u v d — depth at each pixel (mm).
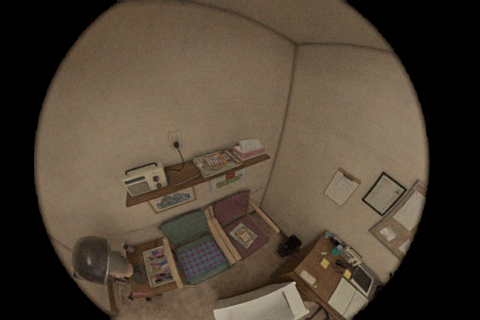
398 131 324
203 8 331
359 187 647
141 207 773
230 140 928
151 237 994
